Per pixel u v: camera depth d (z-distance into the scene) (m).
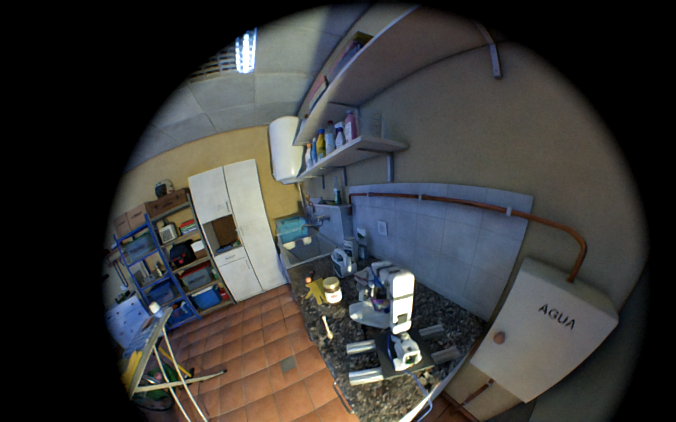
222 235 1.831
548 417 0.223
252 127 1.412
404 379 0.413
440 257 0.667
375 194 0.824
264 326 1.667
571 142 0.152
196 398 0.746
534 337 0.308
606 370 0.118
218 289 1.942
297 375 1.184
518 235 0.376
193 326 1.516
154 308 0.500
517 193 0.333
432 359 0.425
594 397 0.112
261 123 1.417
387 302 0.669
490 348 0.444
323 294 0.779
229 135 1.266
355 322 0.619
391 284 0.360
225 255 1.679
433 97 0.372
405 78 0.390
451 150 0.442
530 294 0.301
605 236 0.164
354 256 1.042
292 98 1.082
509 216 0.380
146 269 1.047
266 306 1.989
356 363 0.465
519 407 0.434
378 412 0.334
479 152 0.372
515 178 0.324
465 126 0.359
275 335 1.561
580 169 0.166
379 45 0.208
